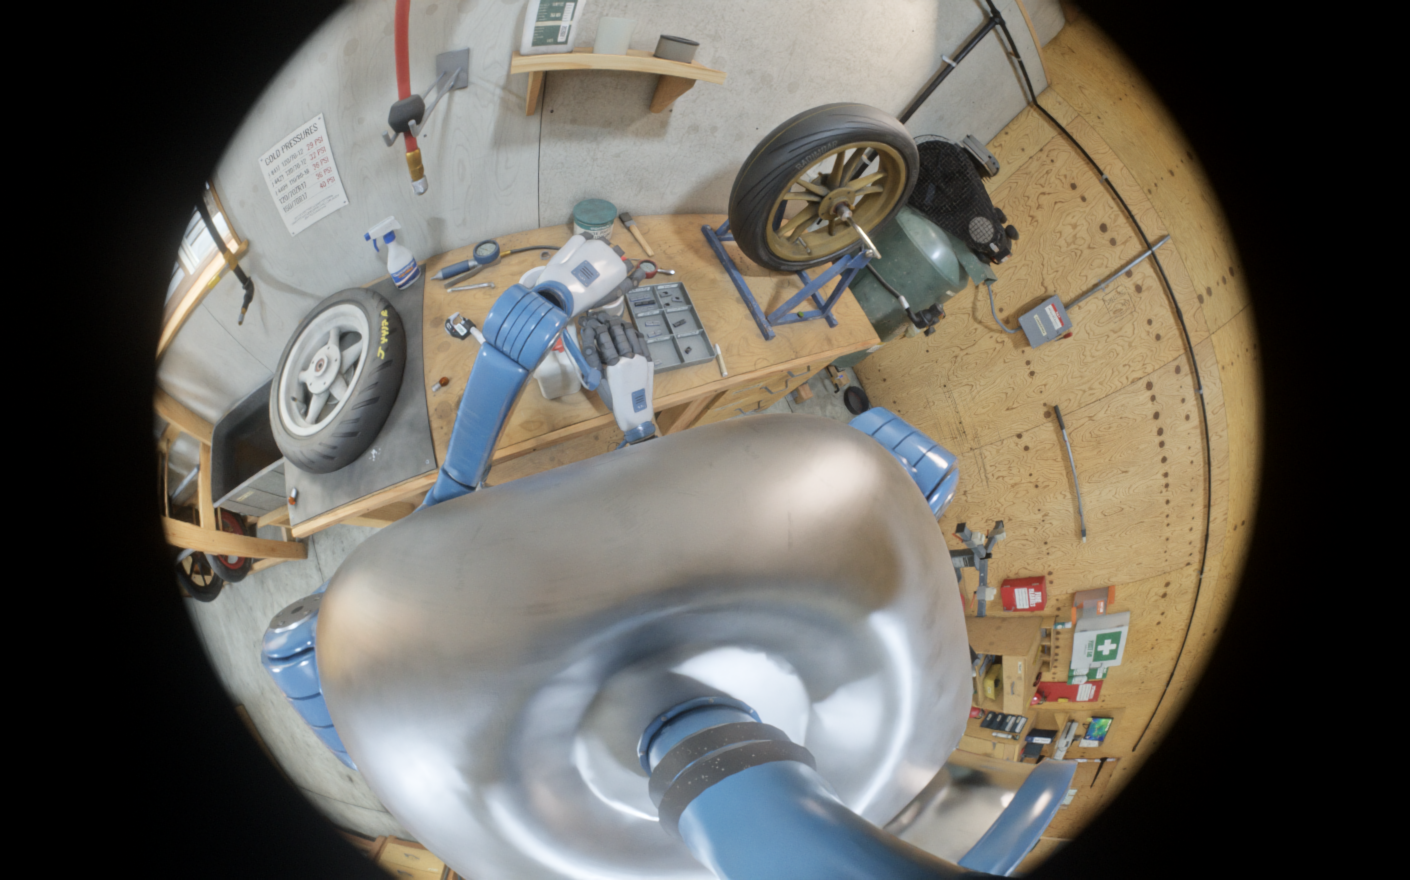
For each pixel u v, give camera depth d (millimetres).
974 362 1472
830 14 315
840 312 1107
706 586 76
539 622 61
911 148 491
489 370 319
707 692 78
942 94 571
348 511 390
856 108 412
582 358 411
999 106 553
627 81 458
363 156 240
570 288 389
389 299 549
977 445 1577
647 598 72
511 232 746
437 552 68
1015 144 695
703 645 84
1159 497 431
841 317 1098
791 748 50
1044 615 1121
